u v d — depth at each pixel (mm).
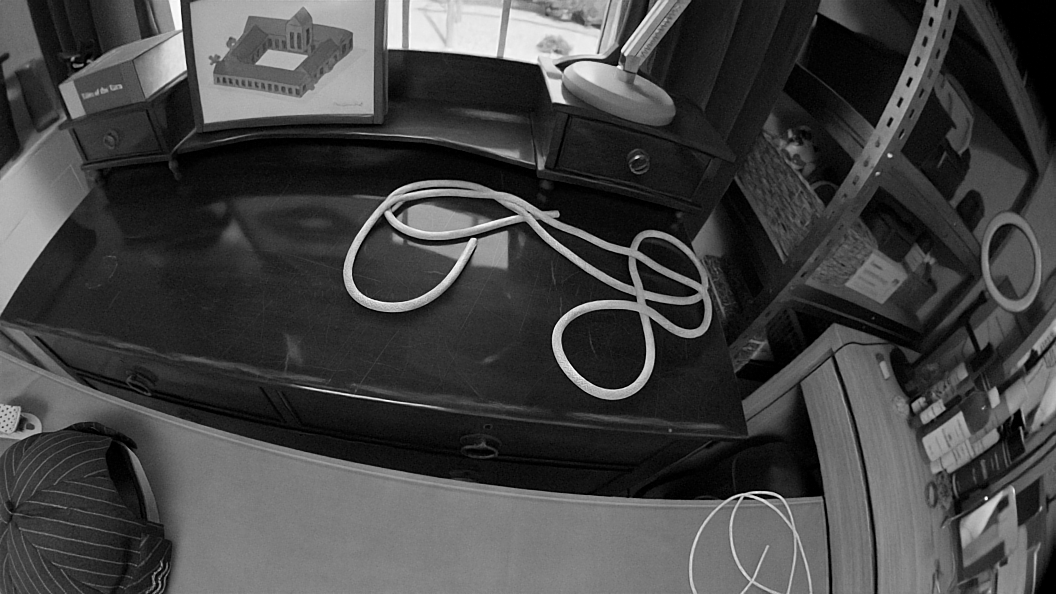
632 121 370
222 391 433
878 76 225
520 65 488
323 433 495
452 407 344
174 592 236
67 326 371
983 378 203
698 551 268
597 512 292
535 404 348
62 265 429
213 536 267
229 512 279
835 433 438
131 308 389
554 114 408
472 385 357
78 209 504
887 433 347
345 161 546
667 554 269
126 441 297
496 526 286
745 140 519
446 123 509
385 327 387
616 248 450
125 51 387
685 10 436
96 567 183
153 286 408
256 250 441
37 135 606
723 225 851
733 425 338
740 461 713
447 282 410
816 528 264
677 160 404
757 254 582
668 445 396
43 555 159
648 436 344
